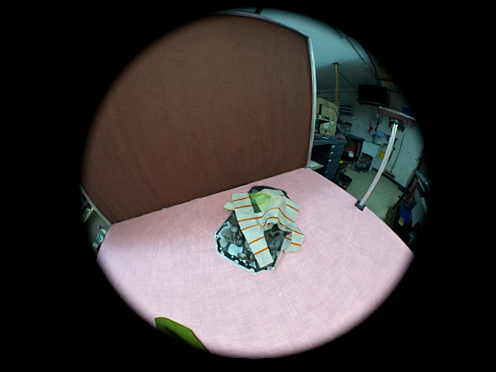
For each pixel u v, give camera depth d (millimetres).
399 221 433
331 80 1627
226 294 174
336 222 328
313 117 512
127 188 300
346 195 441
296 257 256
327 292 137
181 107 283
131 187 314
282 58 269
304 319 90
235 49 197
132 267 144
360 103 1480
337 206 395
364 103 1284
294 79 355
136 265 162
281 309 130
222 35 127
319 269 204
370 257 157
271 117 453
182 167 418
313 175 643
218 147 442
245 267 224
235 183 594
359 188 1426
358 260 174
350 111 2016
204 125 366
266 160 586
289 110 461
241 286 197
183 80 216
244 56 232
